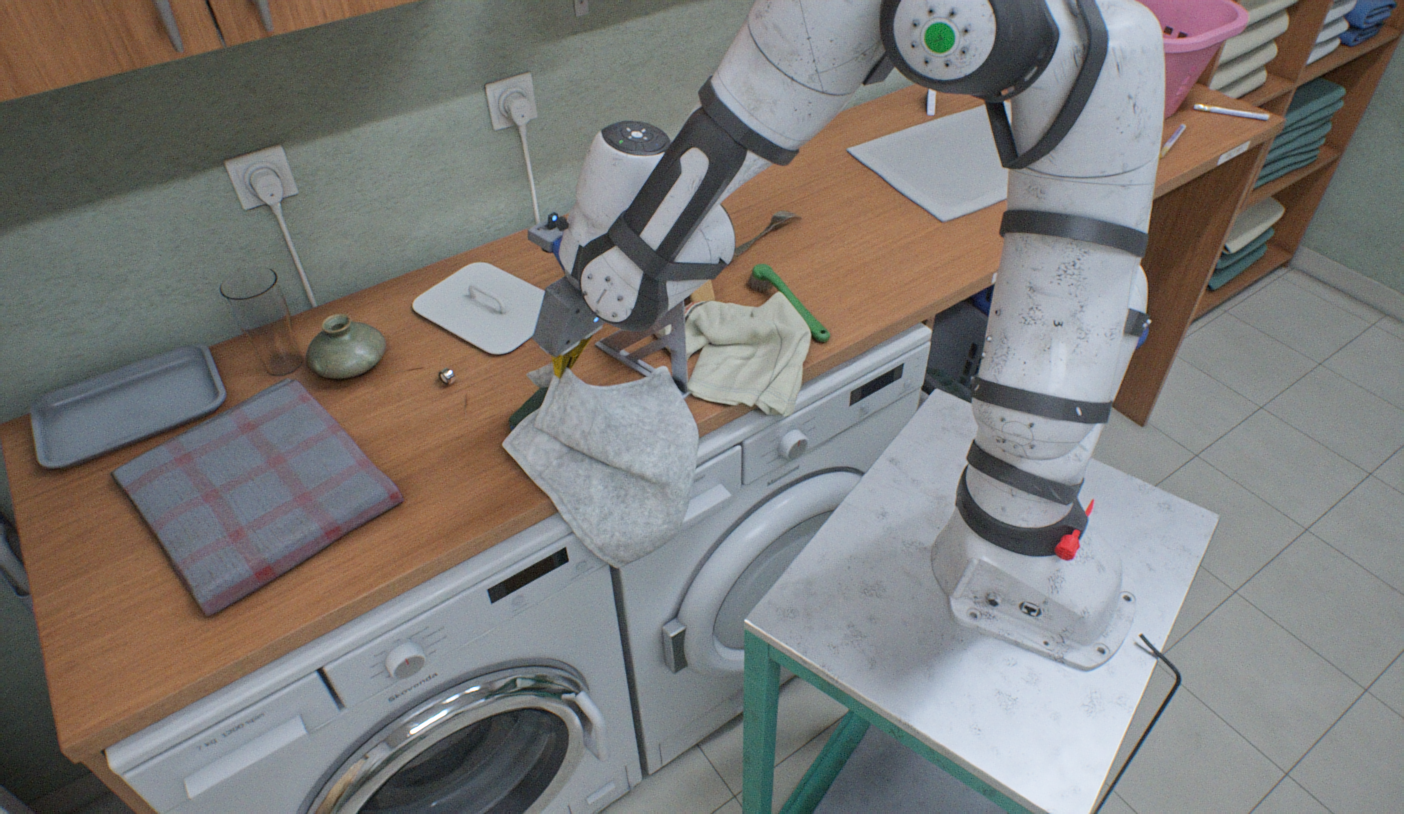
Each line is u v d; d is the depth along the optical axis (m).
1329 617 2.060
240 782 1.112
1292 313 2.843
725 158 0.763
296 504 1.150
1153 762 1.826
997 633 0.989
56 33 0.843
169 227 1.300
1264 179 2.583
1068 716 0.929
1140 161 0.677
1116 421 2.514
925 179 1.721
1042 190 0.703
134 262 1.299
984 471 0.904
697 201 0.790
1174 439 2.462
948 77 0.629
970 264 1.531
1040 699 0.942
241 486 1.171
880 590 1.041
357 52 1.320
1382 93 2.611
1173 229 2.177
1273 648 2.006
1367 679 1.950
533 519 1.175
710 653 1.558
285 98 1.297
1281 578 2.137
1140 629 1.000
